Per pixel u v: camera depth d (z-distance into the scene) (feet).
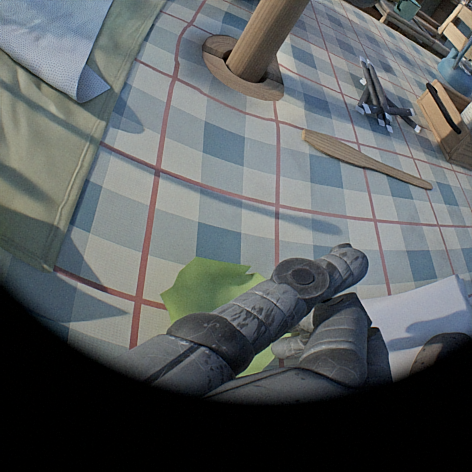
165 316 0.356
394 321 0.441
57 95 0.596
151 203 0.535
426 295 0.524
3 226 0.312
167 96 0.791
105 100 0.668
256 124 0.877
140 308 0.348
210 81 0.928
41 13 0.739
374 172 0.946
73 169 0.493
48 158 0.475
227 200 0.630
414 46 2.537
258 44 0.981
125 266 0.402
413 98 1.621
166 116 0.737
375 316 0.445
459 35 3.876
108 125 0.624
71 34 0.756
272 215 0.650
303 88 1.150
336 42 1.679
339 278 0.218
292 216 0.671
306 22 1.691
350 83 1.373
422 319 0.455
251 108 0.922
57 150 0.501
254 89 1.008
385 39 2.224
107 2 0.954
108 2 0.957
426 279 0.633
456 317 0.469
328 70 1.366
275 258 0.557
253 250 0.553
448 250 0.763
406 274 0.632
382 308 0.468
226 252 0.524
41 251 0.329
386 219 0.788
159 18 1.050
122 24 0.917
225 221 0.584
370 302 0.476
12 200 0.362
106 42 0.818
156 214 0.521
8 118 0.473
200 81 0.905
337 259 0.236
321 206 0.735
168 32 1.013
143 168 0.590
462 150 1.202
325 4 2.122
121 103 0.692
